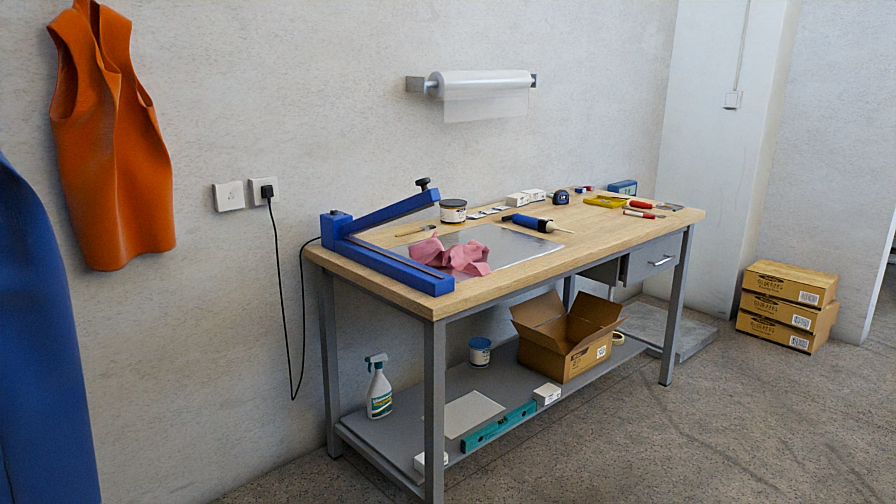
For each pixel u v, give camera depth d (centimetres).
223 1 172.7
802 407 269.6
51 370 161.7
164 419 191.9
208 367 197.8
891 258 407.2
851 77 302.9
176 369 190.5
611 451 238.9
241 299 199.9
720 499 213.6
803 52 316.4
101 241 157.2
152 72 164.7
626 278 235.6
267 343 210.9
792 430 253.0
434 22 225.8
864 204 310.1
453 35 233.6
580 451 238.8
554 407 268.3
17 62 144.2
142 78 163.4
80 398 169.2
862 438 248.1
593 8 288.3
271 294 207.1
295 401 225.4
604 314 277.0
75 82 151.2
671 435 249.2
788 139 330.6
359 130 215.0
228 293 196.1
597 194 287.8
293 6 187.2
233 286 196.7
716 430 252.7
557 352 250.7
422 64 226.9
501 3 246.7
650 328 328.1
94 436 178.3
